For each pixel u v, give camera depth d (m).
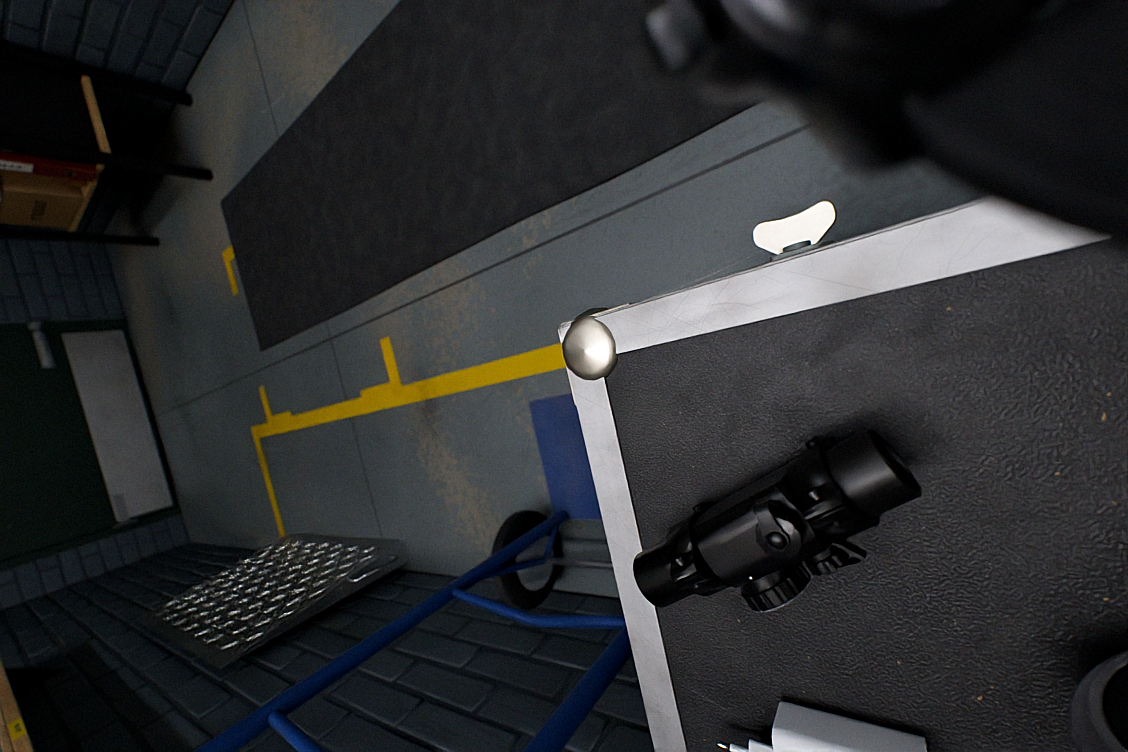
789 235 0.321
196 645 1.201
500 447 1.139
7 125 1.371
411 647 1.013
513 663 0.874
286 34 1.327
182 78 1.697
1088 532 0.179
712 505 0.260
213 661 1.094
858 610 0.231
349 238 1.324
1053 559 0.186
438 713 0.783
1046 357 0.177
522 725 0.714
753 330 0.235
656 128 0.780
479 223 1.039
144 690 1.104
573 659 0.842
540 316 0.996
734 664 0.275
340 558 1.463
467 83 0.987
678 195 0.785
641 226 0.832
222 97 1.600
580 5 0.816
